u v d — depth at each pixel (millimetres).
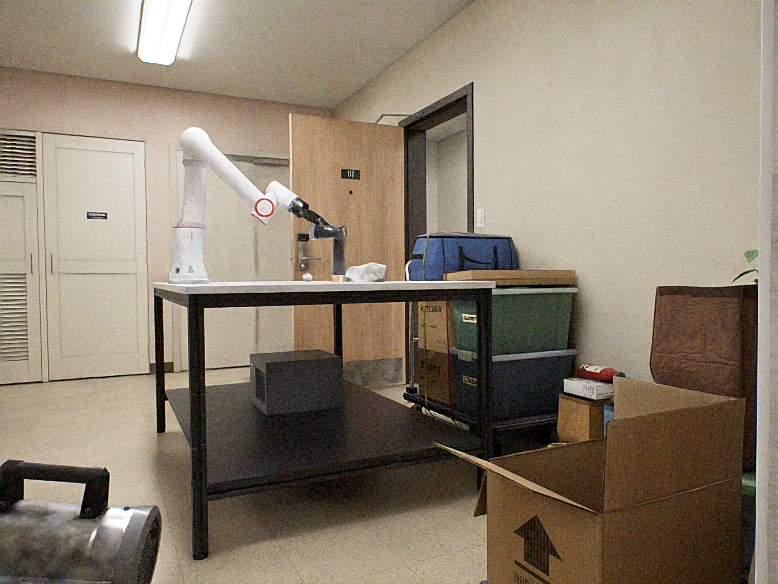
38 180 4719
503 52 3325
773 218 475
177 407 2775
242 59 4488
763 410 492
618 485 813
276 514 2070
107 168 4958
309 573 1655
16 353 4694
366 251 4307
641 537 840
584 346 2804
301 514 2068
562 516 871
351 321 4266
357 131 4251
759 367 494
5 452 2843
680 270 2323
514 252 3146
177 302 2009
